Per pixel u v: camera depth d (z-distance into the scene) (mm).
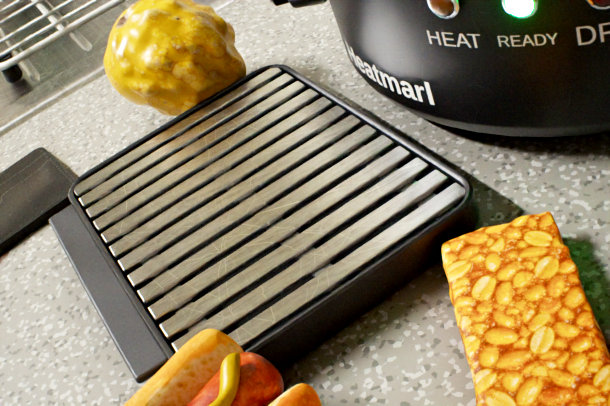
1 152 497
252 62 478
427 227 295
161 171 382
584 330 245
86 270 339
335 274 293
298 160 354
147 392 237
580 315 249
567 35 285
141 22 408
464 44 307
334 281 290
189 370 243
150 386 239
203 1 568
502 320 258
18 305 370
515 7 279
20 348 345
